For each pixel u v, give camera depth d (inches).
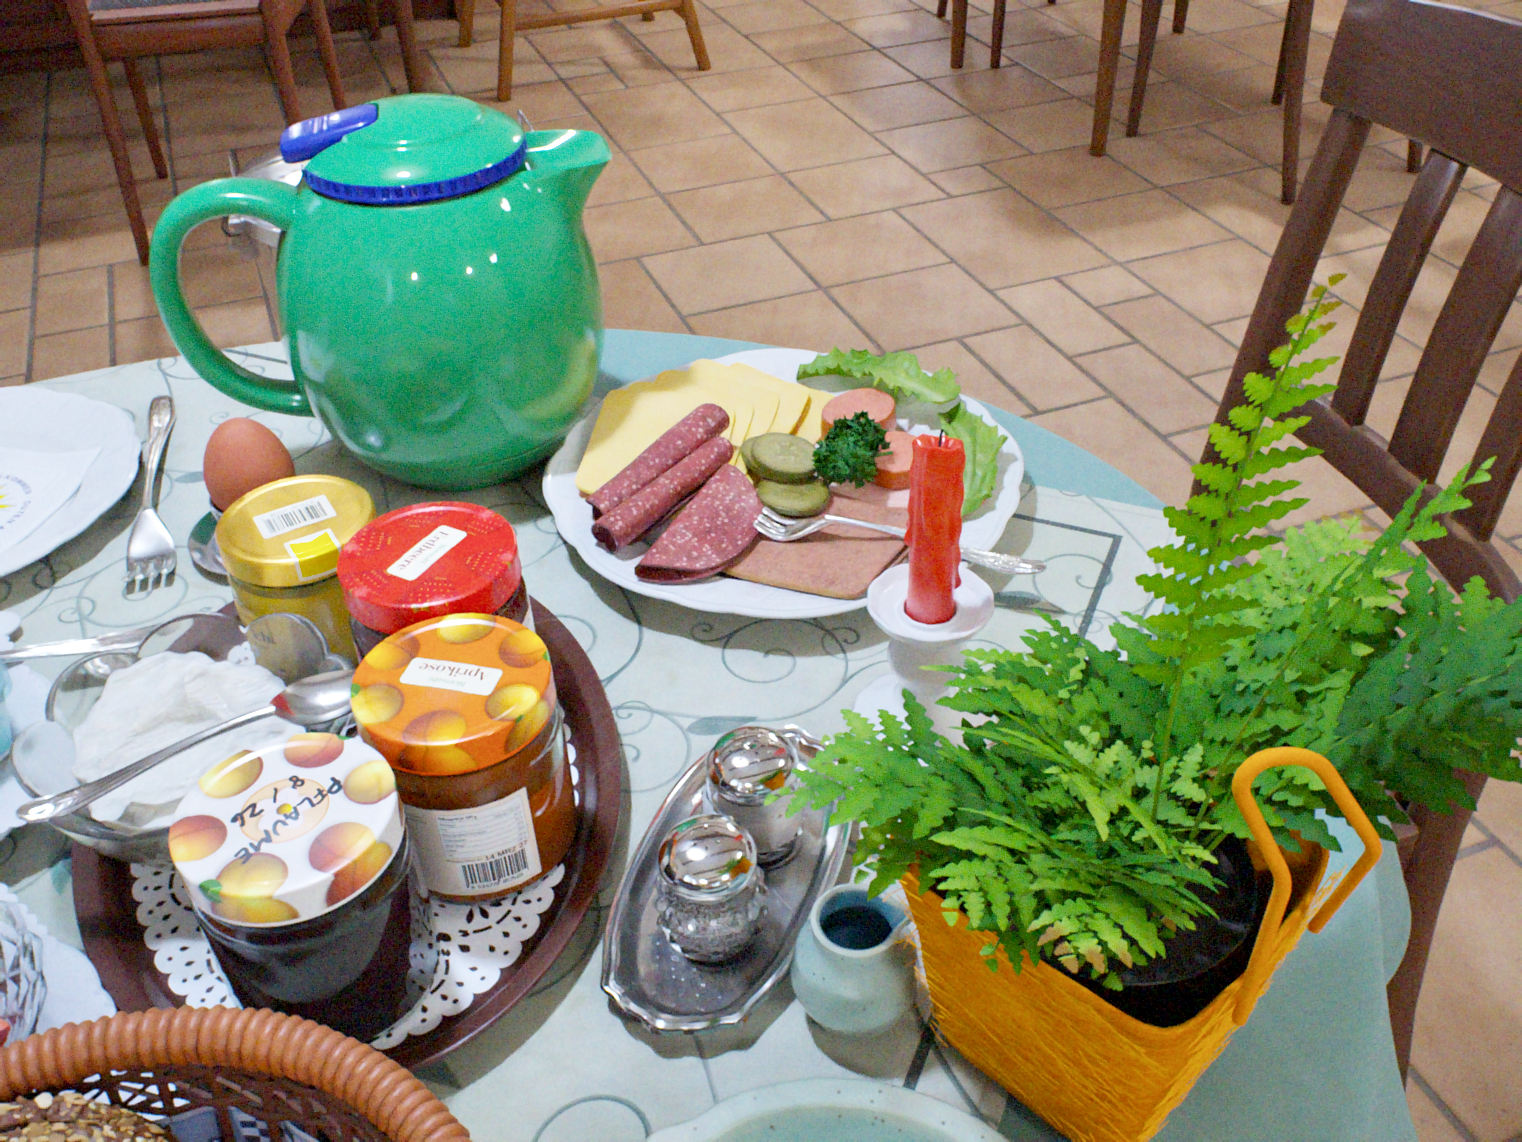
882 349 95.76
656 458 28.36
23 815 19.39
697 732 24.13
